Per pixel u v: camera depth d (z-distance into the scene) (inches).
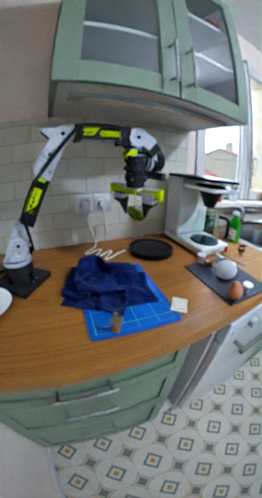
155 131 31.17
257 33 21.68
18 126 23.02
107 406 18.36
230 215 46.37
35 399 13.22
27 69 19.53
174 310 17.64
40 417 15.12
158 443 24.73
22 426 14.70
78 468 18.70
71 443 22.00
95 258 23.68
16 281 19.93
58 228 31.46
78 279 21.08
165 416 31.10
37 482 9.96
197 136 34.35
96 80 13.40
